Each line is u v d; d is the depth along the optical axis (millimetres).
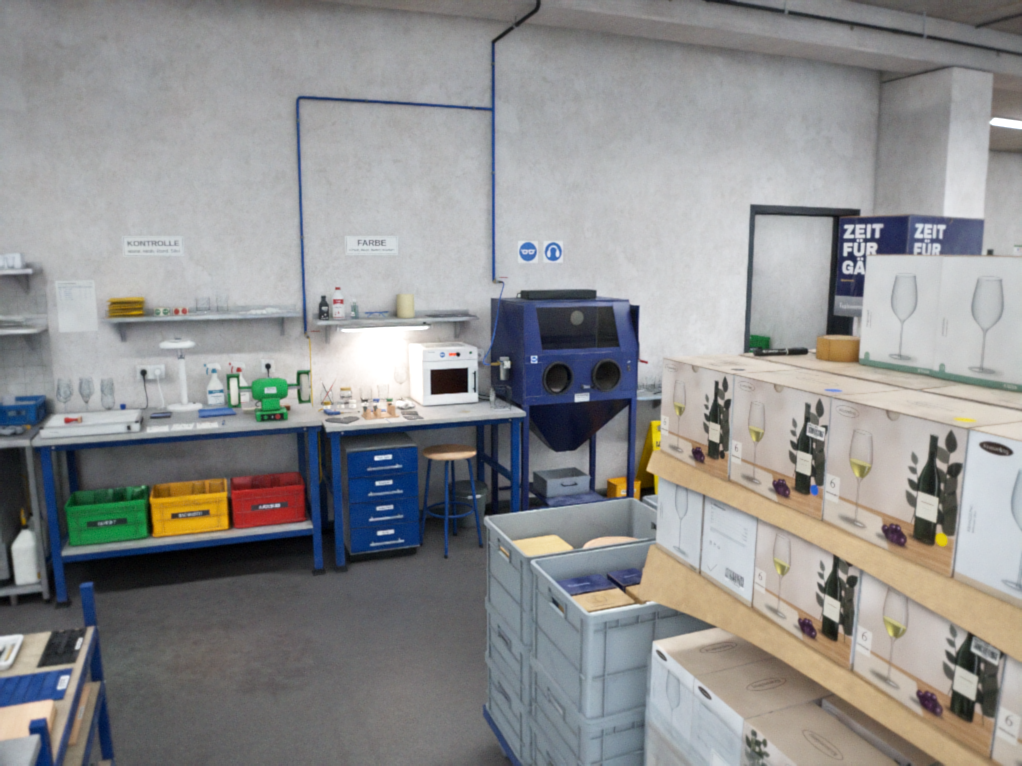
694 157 5714
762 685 1708
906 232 1704
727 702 1644
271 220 4721
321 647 3584
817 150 6108
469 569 4501
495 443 5375
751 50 5349
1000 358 1362
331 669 3391
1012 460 1000
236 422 4213
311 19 4616
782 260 7499
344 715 3045
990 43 5688
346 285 4948
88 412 4170
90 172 4320
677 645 1893
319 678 3316
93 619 2495
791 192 6079
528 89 5176
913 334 1546
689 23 4758
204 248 4607
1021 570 994
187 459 4761
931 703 1140
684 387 1720
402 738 2900
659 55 5482
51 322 4368
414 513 4634
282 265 4787
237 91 4534
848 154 6227
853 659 1295
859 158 6275
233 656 3489
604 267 5587
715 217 5859
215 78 4479
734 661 1814
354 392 5075
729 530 1595
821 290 7034
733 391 1560
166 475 4730
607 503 2868
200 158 4520
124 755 2759
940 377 1487
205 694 3175
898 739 1500
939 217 1742
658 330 5832
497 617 2623
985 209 12277
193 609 3953
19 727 1876
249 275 4725
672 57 5522
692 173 5728
